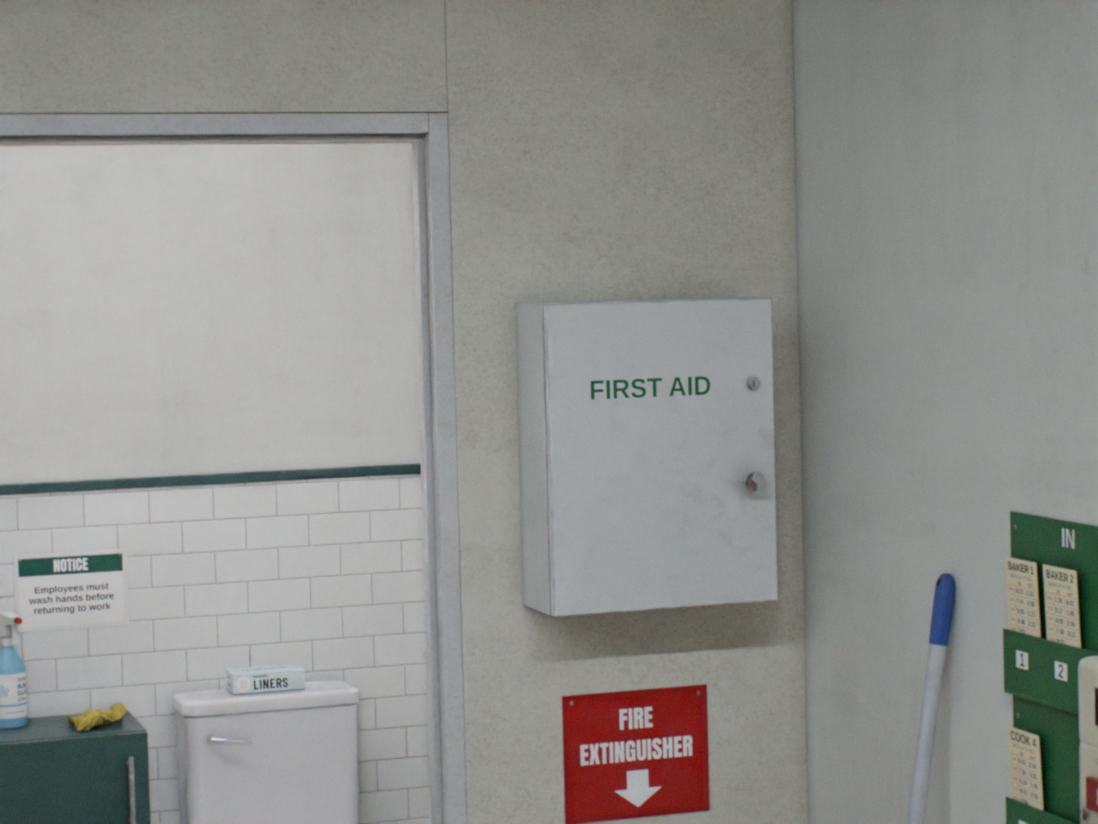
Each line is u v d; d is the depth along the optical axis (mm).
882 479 3607
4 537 5649
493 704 3733
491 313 3704
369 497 5919
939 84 3388
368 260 5901
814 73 3773
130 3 3513
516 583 3736
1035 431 3177
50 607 5686
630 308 3614
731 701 3857
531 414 3658
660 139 3778
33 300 5654
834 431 3758
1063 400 3107
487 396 3708
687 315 3643
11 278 5636
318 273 5863
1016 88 3188
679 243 3796
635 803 3811
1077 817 3109
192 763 5632
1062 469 3117
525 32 3702
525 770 3754
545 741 3762
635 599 3636
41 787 5400
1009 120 3208
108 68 3507
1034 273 3163
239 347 5811
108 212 5699
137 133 3524
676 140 3787
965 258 3338
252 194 5805
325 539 5889
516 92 3701
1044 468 3159
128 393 5732
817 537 3833
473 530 3710
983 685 3339
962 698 3398
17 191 5632
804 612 3891
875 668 3655
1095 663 2845
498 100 3693
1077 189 3054
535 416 3641
